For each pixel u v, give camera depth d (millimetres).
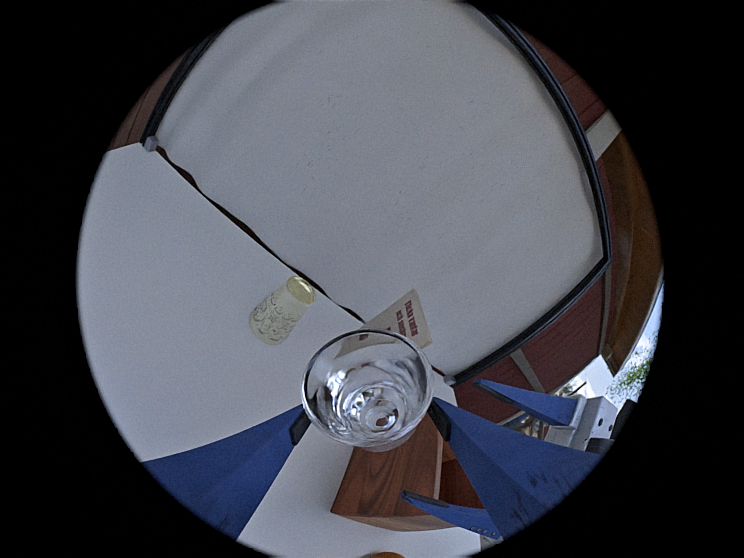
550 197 502
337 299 677
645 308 696
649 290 621
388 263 619
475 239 591
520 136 420
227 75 316
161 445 134
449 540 262
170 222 356
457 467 343
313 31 282
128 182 263
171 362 232
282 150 469
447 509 75
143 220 288
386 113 423
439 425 74
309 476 273
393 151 463
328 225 564
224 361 315
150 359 201
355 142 461
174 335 261
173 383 215
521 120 398
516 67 295
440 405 84
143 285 246
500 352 821
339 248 612
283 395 362
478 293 701
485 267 656
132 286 224
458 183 506
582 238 566
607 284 839
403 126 432
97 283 153
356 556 160
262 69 338
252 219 568
